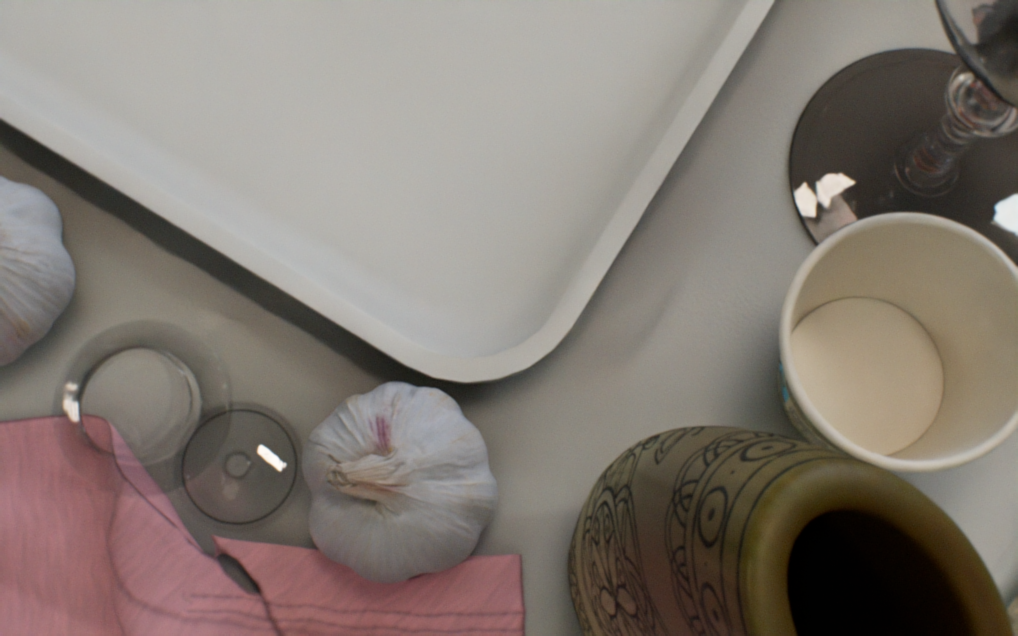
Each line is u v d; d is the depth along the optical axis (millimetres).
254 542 403
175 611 389
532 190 430
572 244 422
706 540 246
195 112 435
